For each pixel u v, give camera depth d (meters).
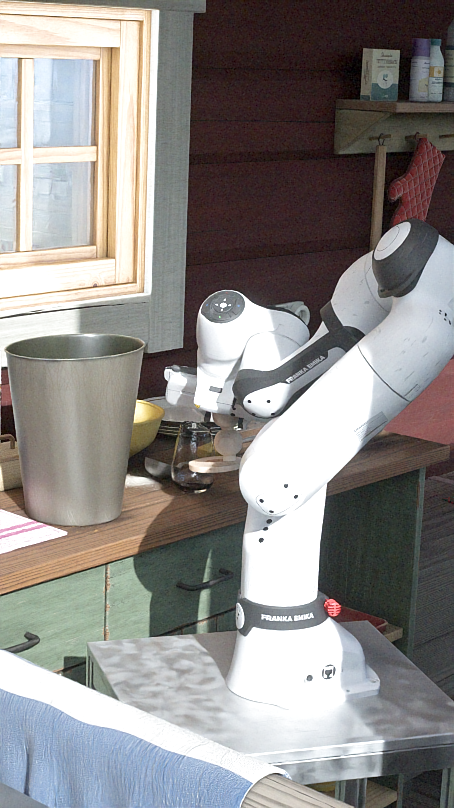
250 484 2.045
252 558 2.151
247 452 2.081
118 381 2.581
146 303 3.352
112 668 2.265
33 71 3.077
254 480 2.041
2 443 2.889
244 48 3.466
